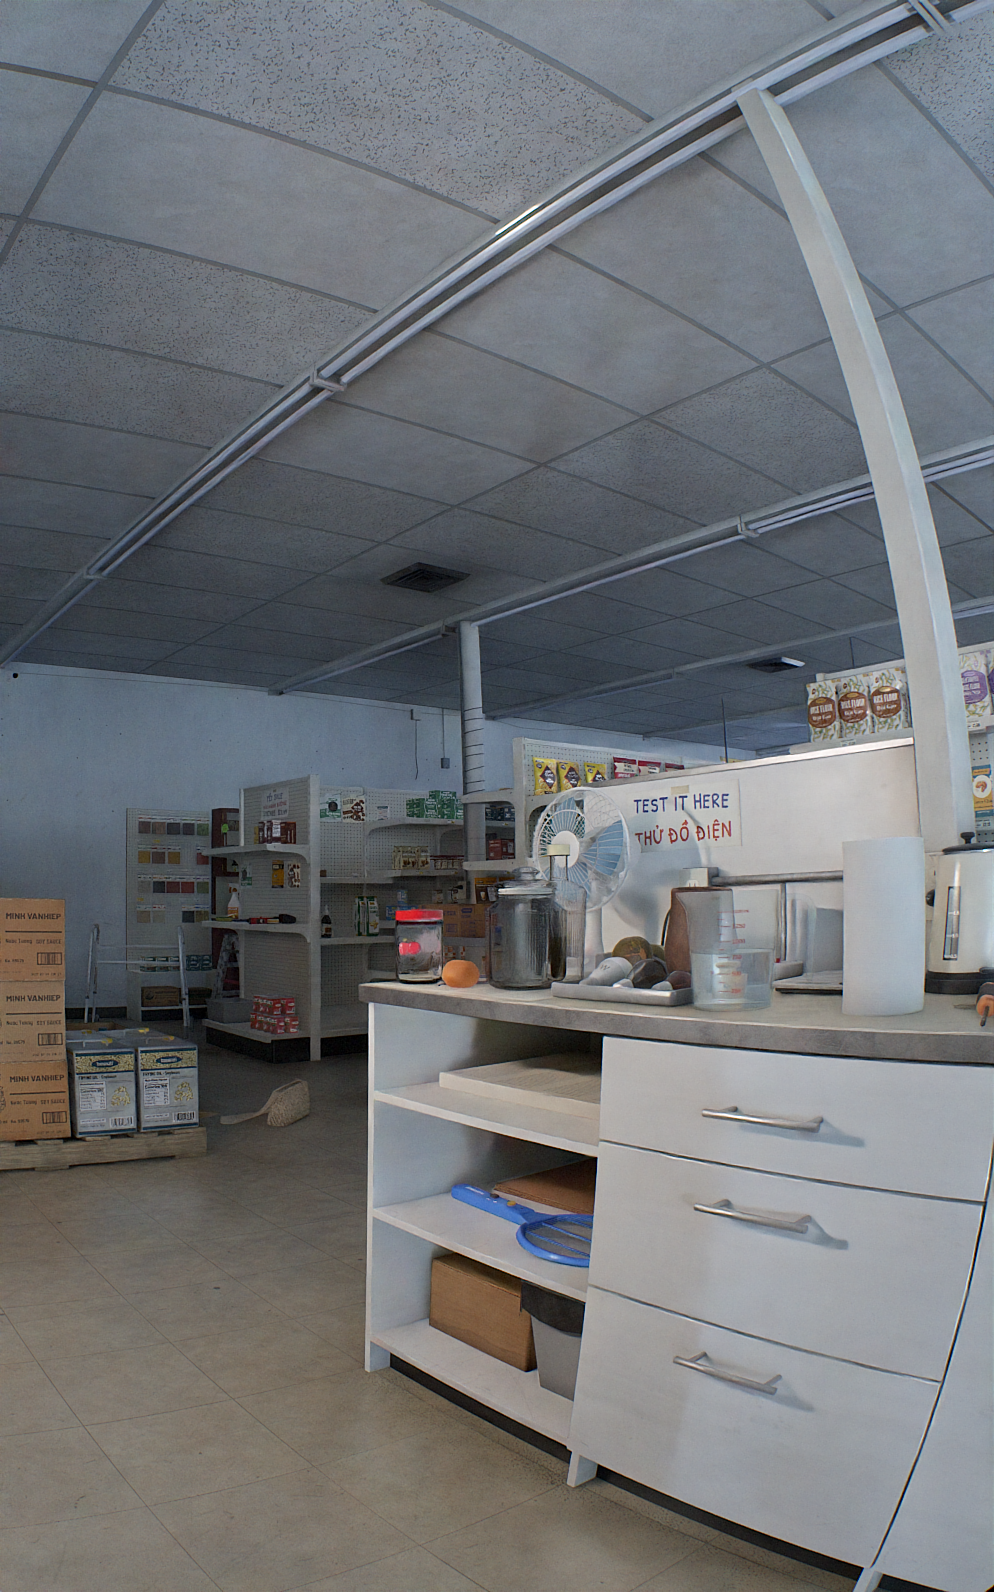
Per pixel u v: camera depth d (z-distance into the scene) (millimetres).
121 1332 1861
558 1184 1797
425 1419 1468
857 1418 795
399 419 3598
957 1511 621
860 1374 815
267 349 3064
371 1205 1737
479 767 6211
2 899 3252
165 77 1697
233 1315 1992
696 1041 1128
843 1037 944
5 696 7449
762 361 2913
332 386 3159
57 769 7610
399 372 3222
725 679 8095
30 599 5897
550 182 2090
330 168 2083
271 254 2492
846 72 1351
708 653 7200
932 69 1306
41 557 5134
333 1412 1510
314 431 3716
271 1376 1670
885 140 1629
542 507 4466
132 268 2535
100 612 6246
